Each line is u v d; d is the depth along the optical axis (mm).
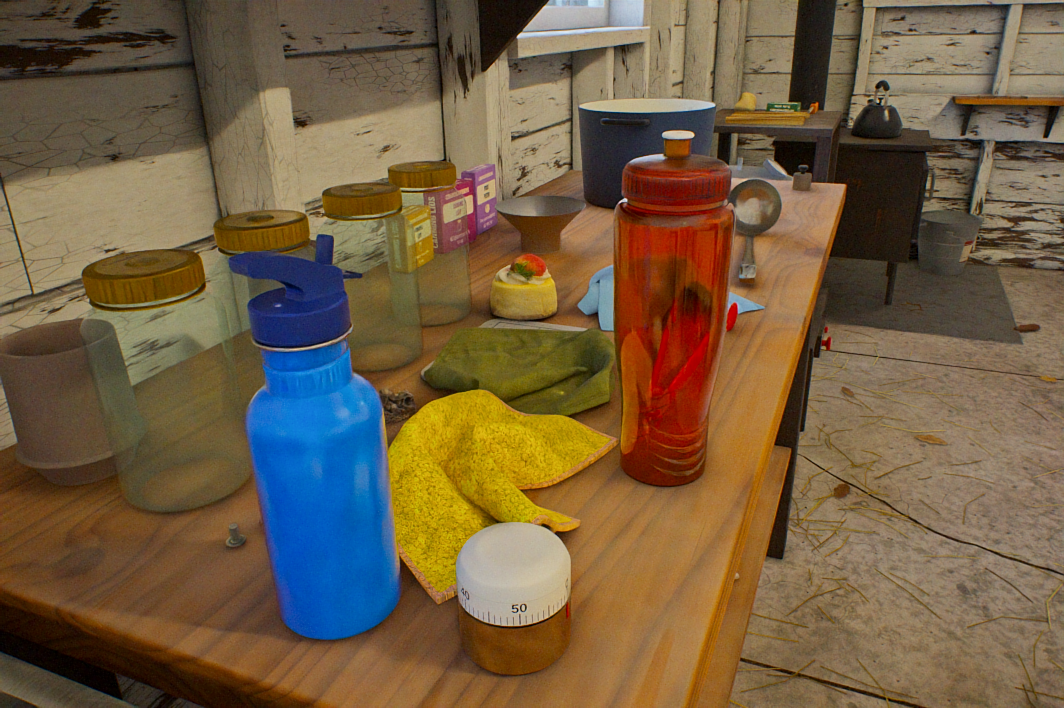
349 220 736
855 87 3887
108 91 832
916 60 3831
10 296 767
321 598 433
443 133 1480
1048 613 1671
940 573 1804
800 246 1181
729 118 2771
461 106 1440
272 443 399
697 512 557
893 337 3105
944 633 1631
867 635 1630
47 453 582
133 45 853
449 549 498
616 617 462
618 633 450
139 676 470
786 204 1439
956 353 2948
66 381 569
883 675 1532
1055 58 3619
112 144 844
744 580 1340
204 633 457
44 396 567
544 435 604
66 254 813
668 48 2508
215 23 893
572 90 2040
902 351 2976
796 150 3327
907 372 2804
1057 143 3734
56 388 567
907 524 1978
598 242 1225
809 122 2755
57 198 796
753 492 591
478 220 1275
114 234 861
